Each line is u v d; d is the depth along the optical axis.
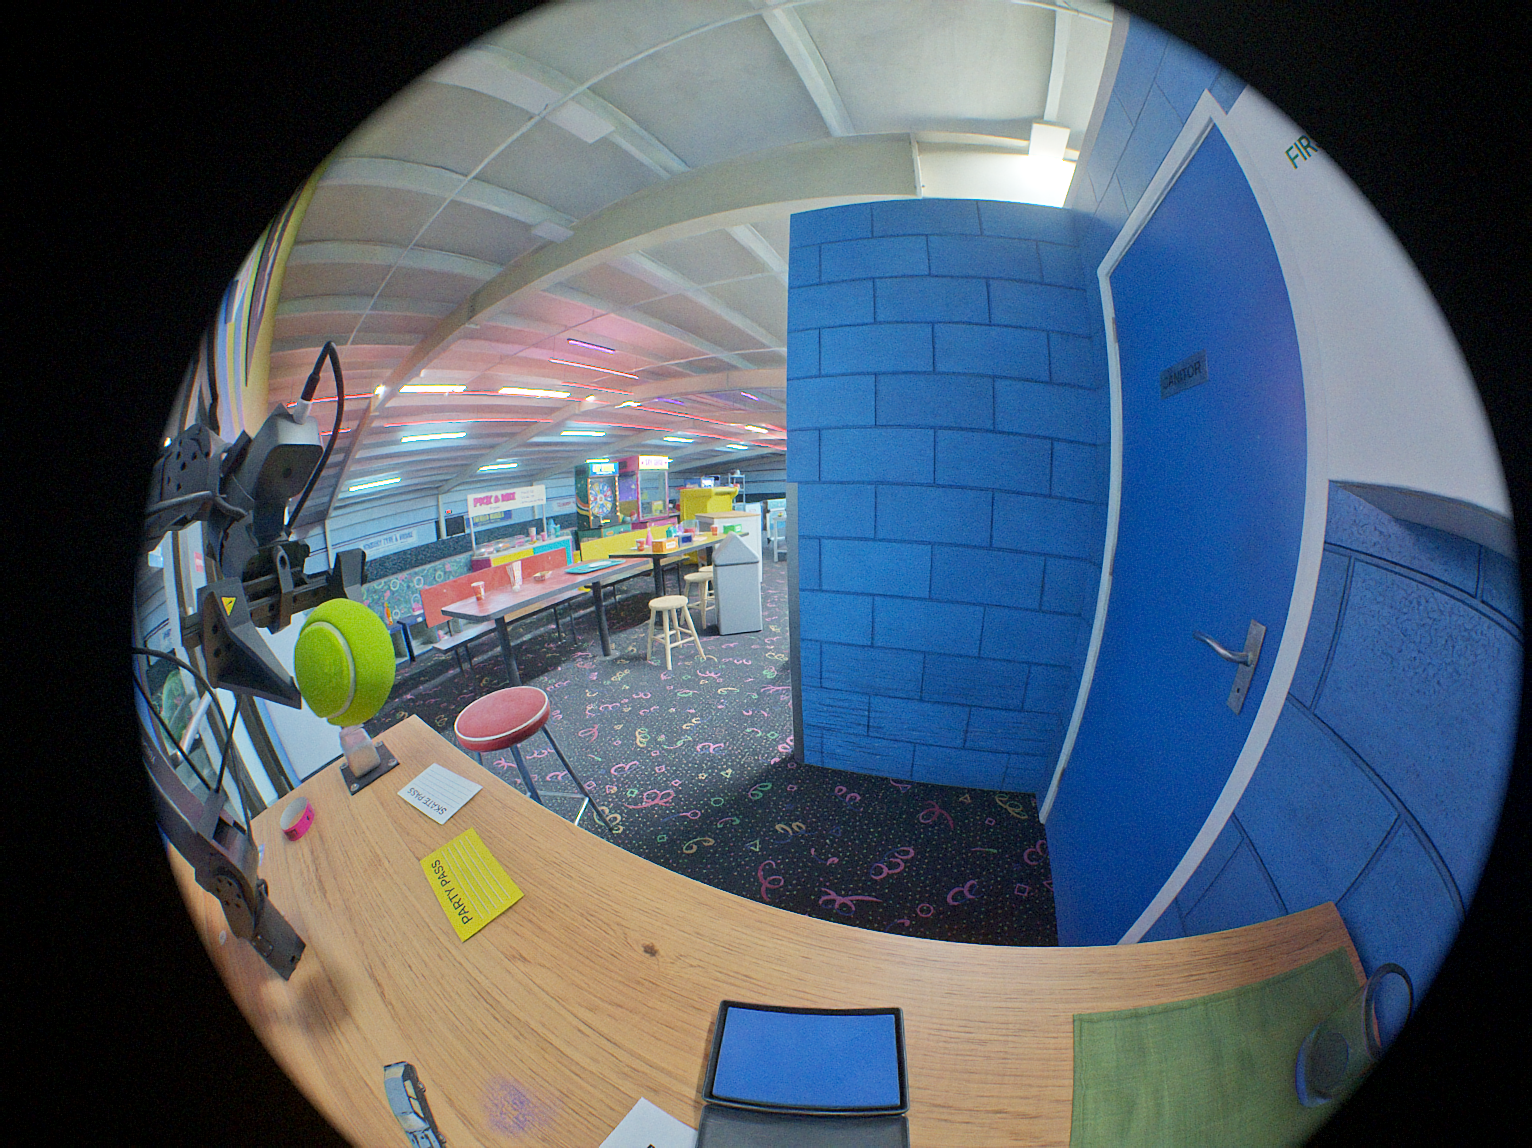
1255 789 0.334
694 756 1.898
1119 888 0.676
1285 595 0.326
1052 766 1.424
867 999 0.193
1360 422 0.087
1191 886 0.412
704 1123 0.102
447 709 2.063
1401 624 0.111
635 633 3.562
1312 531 0.251
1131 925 0.563
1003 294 0.994
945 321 1.096
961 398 1.188
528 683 2.534
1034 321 1.002
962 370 1.149
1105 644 1.087
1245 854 0.312
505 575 2.617
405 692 2.199
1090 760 1.077
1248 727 0.392
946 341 1.125
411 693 2.198
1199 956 0.156
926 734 1.646
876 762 1.761
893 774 1.758
